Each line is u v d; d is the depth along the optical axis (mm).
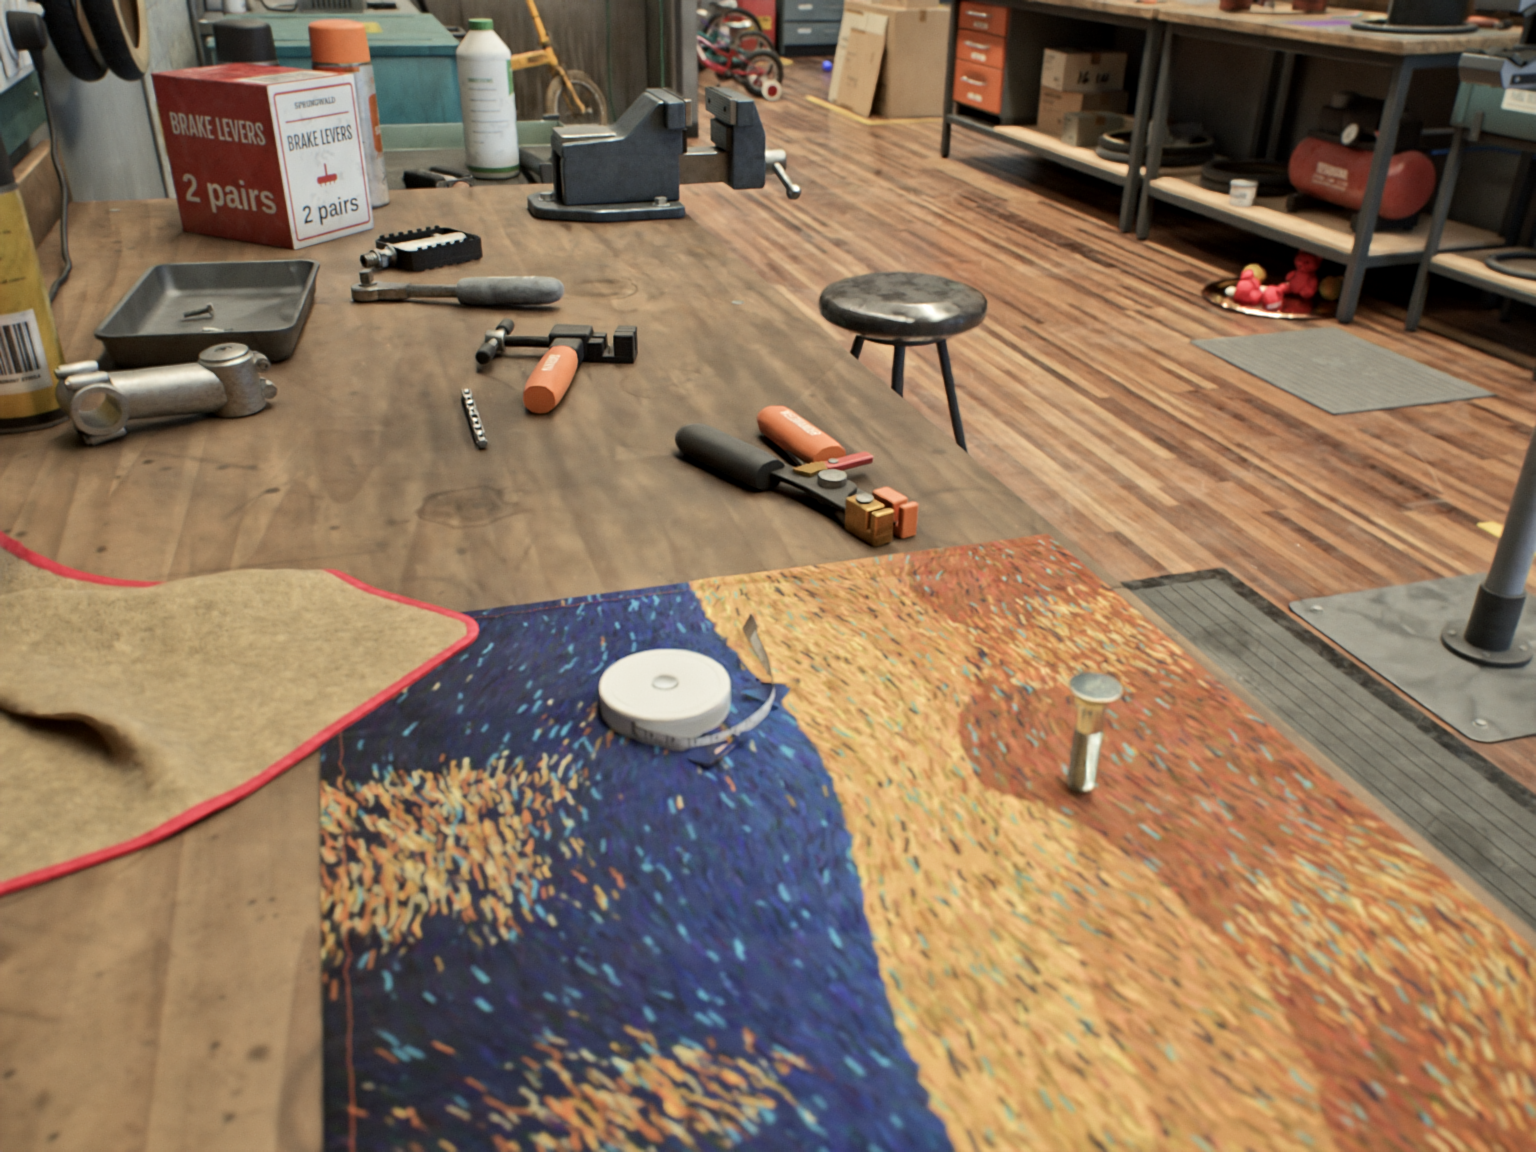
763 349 1089
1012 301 4510
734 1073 417
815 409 962
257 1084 414
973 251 5142
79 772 553
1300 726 2195
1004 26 6208
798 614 683
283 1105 407
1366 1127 404
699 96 8973
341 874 499
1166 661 646
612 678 601
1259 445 3336
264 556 739
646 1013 439
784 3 10932
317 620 668
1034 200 6018
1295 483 3121
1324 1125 404
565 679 623
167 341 1008
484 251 1372
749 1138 396
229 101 1318
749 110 1507
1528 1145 400
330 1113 403
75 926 476
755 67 8822
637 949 465
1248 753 578
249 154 1335
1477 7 1864
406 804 537
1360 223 4155
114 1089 412
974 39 6510
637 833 522
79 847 511
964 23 6590
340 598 689
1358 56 4087
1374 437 3393
